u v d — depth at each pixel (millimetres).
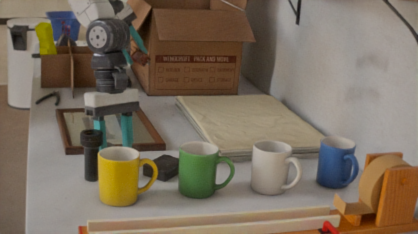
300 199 1214
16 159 3157
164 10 1771
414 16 1182
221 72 1892
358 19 1410
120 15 1575
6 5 6989
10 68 3927
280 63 1893
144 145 1404
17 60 3878
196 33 1727
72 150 1351
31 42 3850
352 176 1230
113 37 1207
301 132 1534
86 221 1060
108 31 1205
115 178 1102
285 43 1850
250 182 1281
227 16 1810
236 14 1826
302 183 1293
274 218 1072
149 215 1104
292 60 1802
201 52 1852
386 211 1064
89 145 1189
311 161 1422
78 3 1232
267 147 1266
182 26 1736
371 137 1366
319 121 1633
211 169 1172
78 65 1874
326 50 1581
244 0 1859
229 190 1235
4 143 3365
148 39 1820
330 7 1549
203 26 1755
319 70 1626
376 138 1345
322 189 1269
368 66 1373
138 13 1867
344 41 1483
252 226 1014
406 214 1080
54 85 1873
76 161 1321
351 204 1109
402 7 1223
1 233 2390
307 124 1601
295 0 1766
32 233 998
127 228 999
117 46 1235
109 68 1225
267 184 1213
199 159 1154
